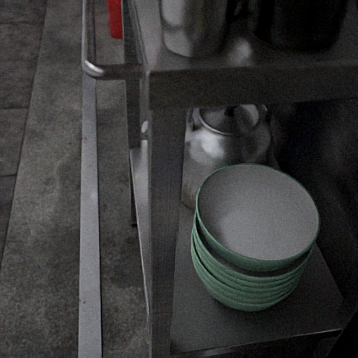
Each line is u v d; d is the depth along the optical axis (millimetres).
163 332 469
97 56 1522
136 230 948
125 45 658
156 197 321
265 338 537
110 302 816
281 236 527
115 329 777
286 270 517
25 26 1679
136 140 788
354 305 517
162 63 252
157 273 389
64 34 1638
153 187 313
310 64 260
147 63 252
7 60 1482
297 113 825
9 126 1205
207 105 266
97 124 1228
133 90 715
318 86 271
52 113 1258
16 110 1262
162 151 291
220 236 522
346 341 574
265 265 450
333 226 685
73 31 1661
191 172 644
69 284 841
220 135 615
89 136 1179
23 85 1364
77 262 879
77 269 867
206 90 259
